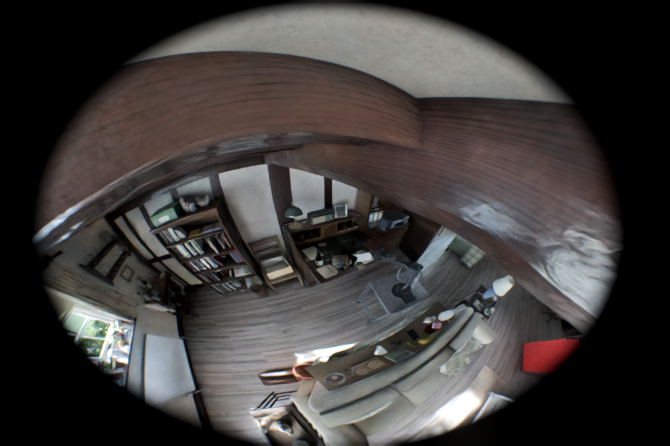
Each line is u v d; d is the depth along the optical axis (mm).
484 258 2050
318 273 1358
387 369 309
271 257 1944
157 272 889
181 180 774
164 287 759
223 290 1529
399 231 2193
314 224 1671
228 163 960
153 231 605
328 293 1832
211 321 1025
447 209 118
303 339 1086
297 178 1409
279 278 1592
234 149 91
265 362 599
